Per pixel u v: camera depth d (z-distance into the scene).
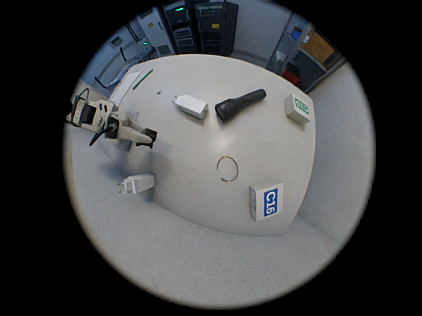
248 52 1.196
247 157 0.209
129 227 0.075
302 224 0.242
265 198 0.156
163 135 0.215
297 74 0.479
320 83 0.322
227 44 0.860
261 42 0.819
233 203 0.199
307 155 0.208
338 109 0.201
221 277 0.051
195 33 0.615
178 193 0.201
